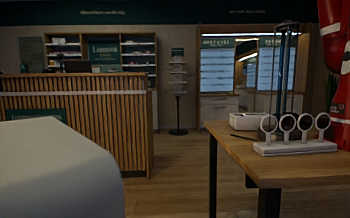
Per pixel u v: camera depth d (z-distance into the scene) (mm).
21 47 3549
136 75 1635
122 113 1710
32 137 326
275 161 498
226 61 3682
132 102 1699
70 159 227
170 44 3654
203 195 1549
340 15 697
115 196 221
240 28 3411
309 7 3661
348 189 1578
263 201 457
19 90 1644
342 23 672
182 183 1738
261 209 468
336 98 614
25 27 3504
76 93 1660
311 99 3931
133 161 1804
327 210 1330
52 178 190
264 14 3646
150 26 3592
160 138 3193
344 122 585
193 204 1433
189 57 3705
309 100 3932
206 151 2546
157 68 3708
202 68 3683
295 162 490
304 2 3643
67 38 3547
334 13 705
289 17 3673
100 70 3553
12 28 3496
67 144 285
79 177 203
